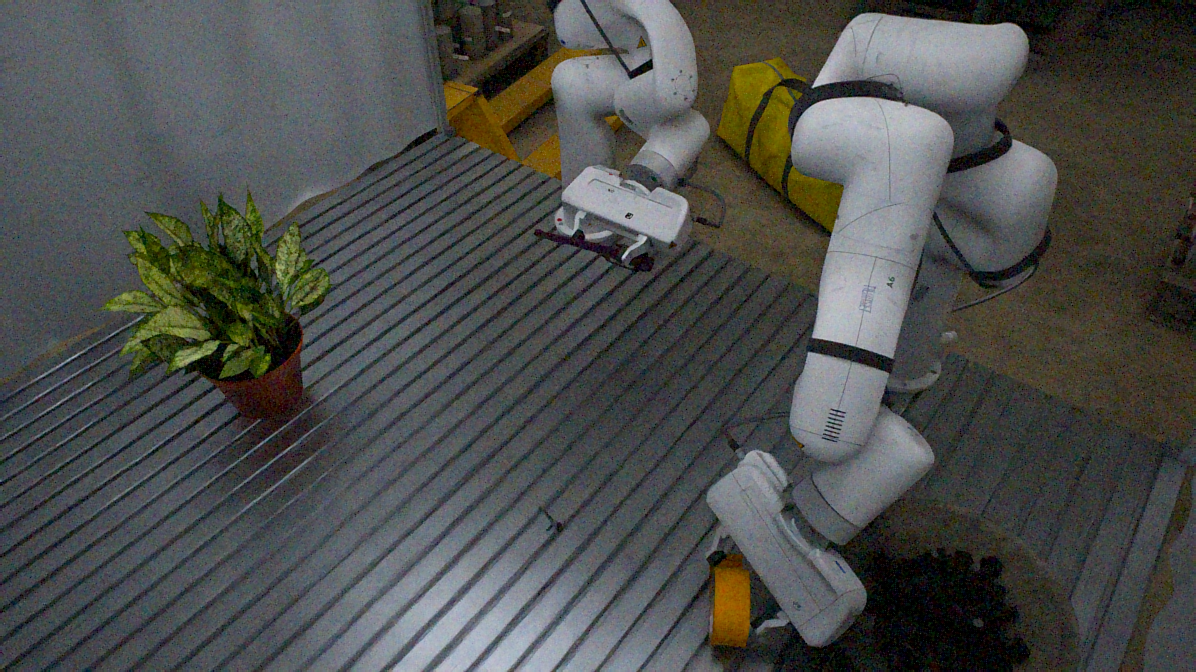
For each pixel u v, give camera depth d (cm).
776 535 89.3
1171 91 367.7
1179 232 271.0
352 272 143.7
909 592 91.2
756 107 310.9
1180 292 253.1
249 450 115.9
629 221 118.9
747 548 90.9
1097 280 276.5
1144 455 112.7
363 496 110.0
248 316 107.1
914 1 426.5
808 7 439.1
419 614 97.7
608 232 149.1
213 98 134.2
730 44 408.8
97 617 98.1
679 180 123.9
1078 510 106.6
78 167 122.3
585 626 96.3
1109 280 276.4
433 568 102.1
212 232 111.8
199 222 142.5
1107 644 93.8
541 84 364.2
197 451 115.9
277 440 117.1
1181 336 256.8
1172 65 385.4
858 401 76.1
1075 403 237.9
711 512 107.3
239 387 112.0
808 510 85.3
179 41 126.1
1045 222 97.1
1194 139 338.8
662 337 130.8
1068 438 115.0
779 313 134.4
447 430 118.1
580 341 130.6
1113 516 105.9
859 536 98.0
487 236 150.6
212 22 129.3
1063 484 109.5
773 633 95.3
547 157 321.2
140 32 121.6
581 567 101.9
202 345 102.8
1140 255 285.6
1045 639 89.2
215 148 138.2
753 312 134.7
